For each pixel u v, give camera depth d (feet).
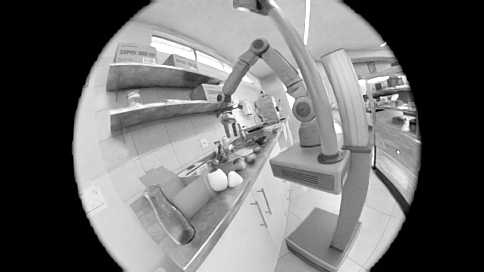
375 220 1.619
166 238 0.816
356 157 0.906
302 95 1.366
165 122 2.625
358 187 0.937
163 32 2.301
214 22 3.197
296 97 1.438
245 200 1.509
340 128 6.045
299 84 1.325
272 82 14.243
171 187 1.496
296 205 4.195
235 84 1.849
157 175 1.573
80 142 0.598
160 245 0.707
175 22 2.286
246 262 1.117
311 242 1.853
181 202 1.084
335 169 0.798
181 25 2.612
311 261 1.534
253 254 1.308
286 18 0.627
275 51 1.338
